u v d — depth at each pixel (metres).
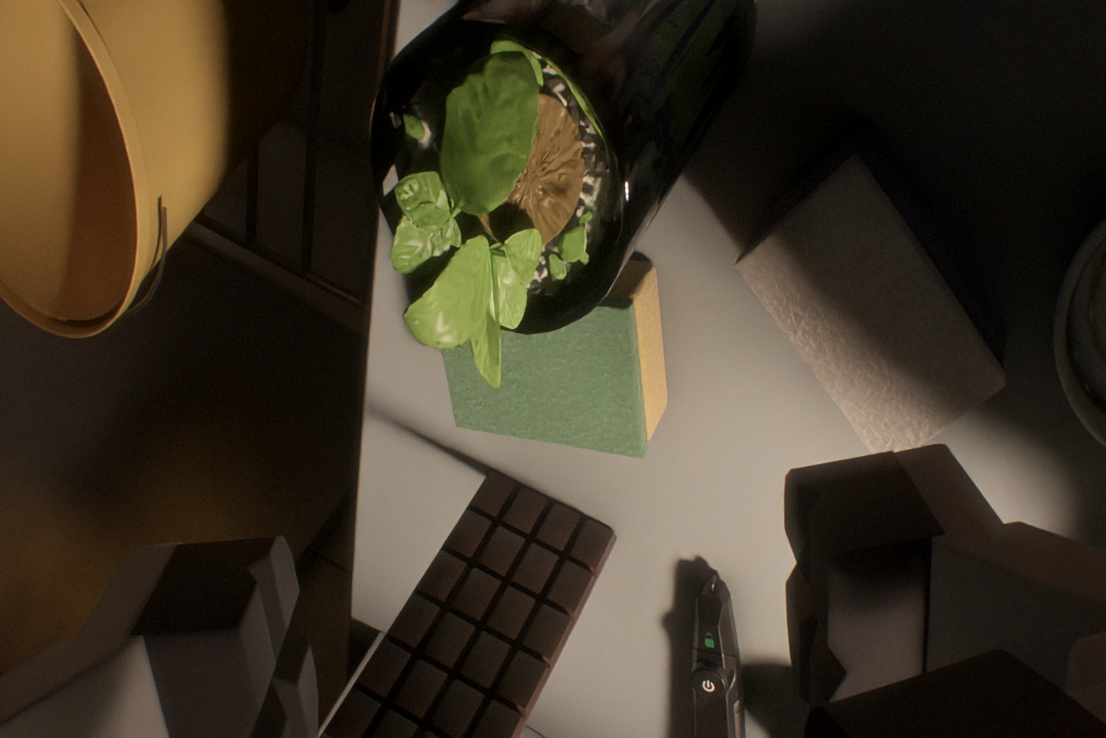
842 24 0.376
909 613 0.081
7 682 0.075
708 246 0.443
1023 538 0.075
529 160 0.265
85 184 0.936
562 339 0.450
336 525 0.945
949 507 0.082
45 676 0.075
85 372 0.979
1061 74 0.347
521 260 0.279
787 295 0.397
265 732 0.087
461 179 0.272
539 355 0.459
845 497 0.087
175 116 0.753
